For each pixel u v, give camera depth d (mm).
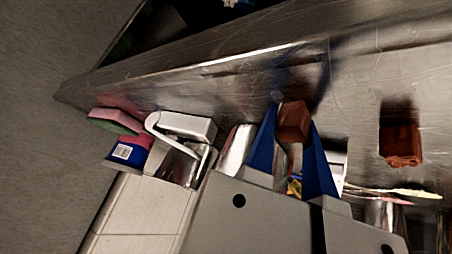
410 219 491
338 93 136
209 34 158
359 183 338
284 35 109
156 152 644
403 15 78
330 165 216
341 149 224
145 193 618
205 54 145
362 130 172
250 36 126
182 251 65
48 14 414
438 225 379
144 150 453
